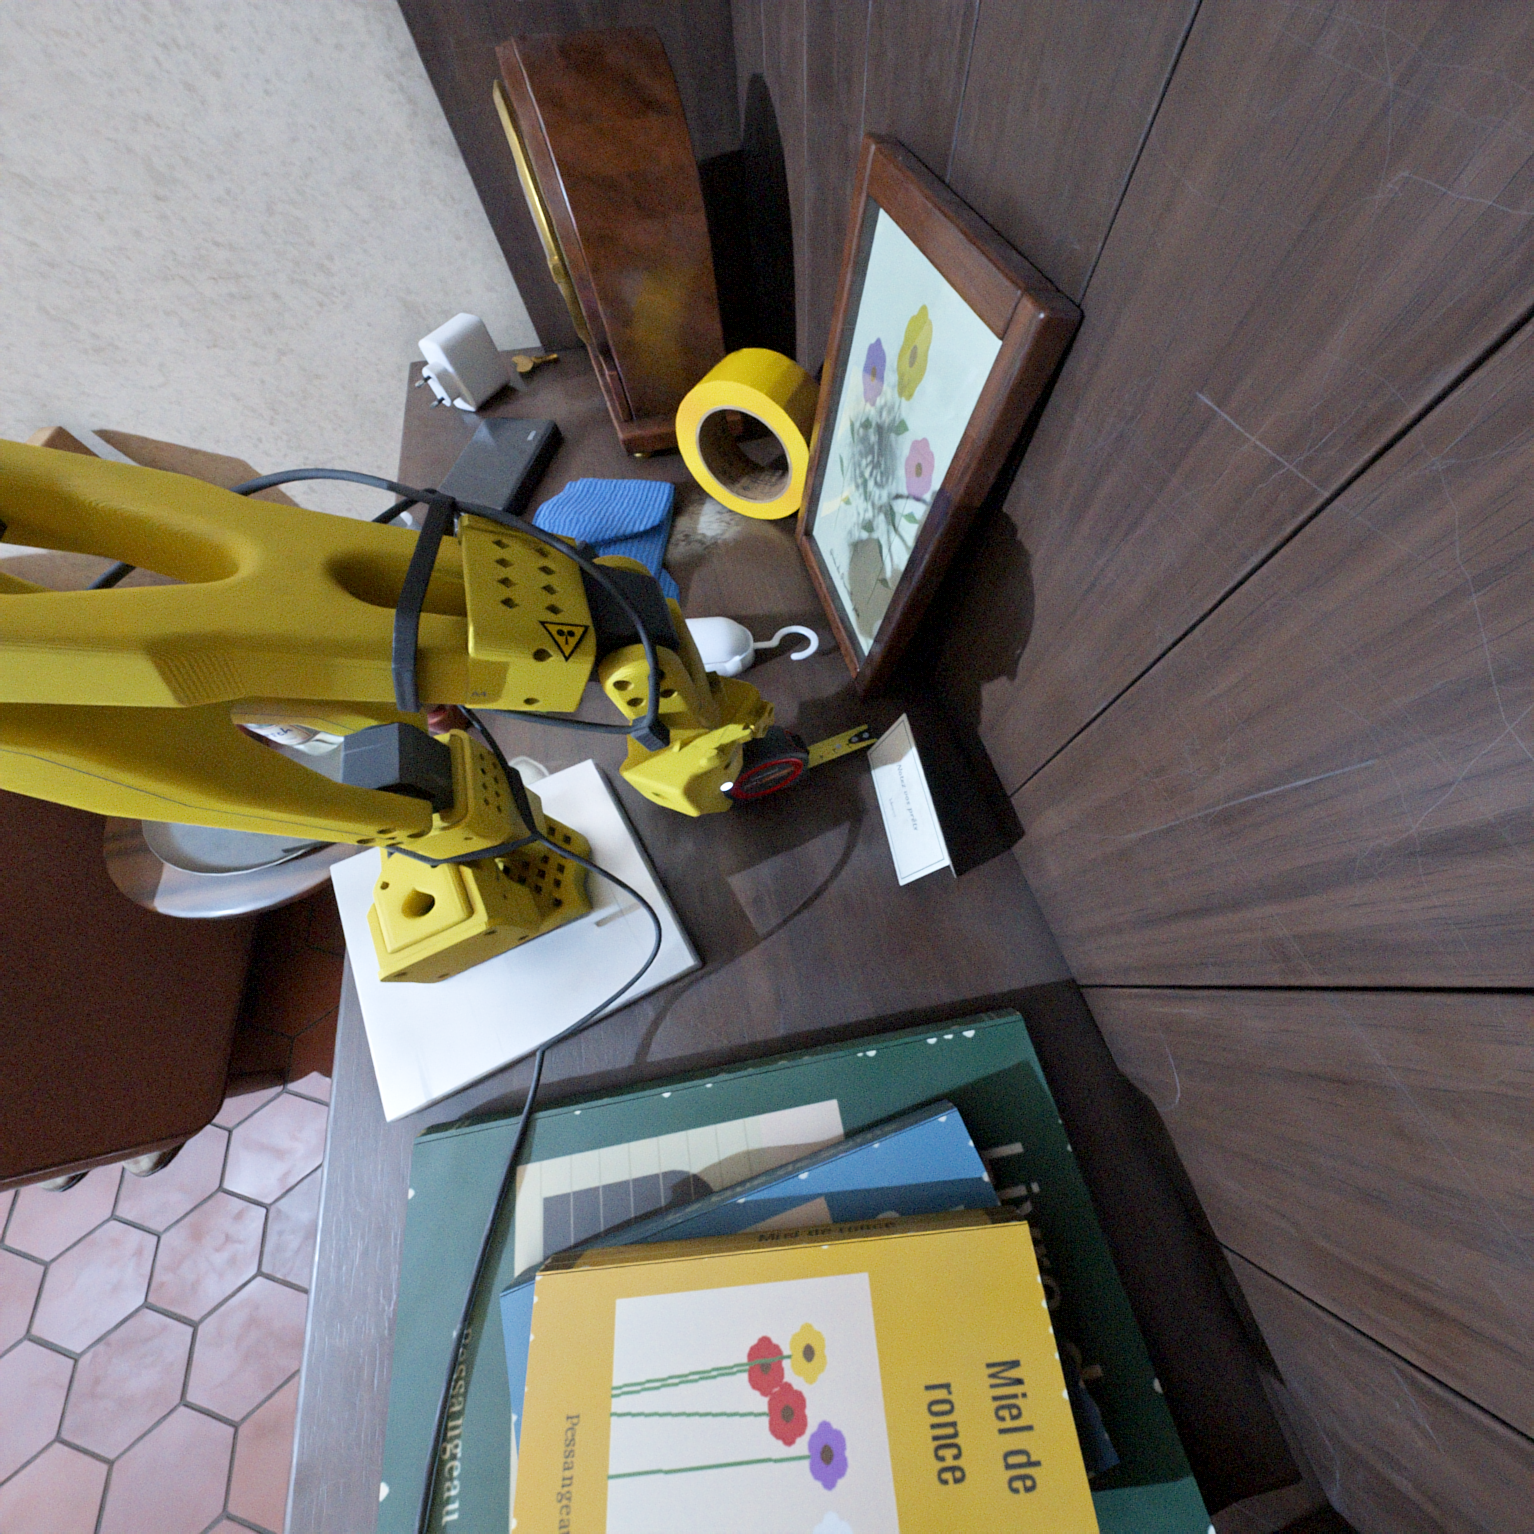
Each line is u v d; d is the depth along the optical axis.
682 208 0.364
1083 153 0.153
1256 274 0.119
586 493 0.445
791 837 0.326
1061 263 0.171
